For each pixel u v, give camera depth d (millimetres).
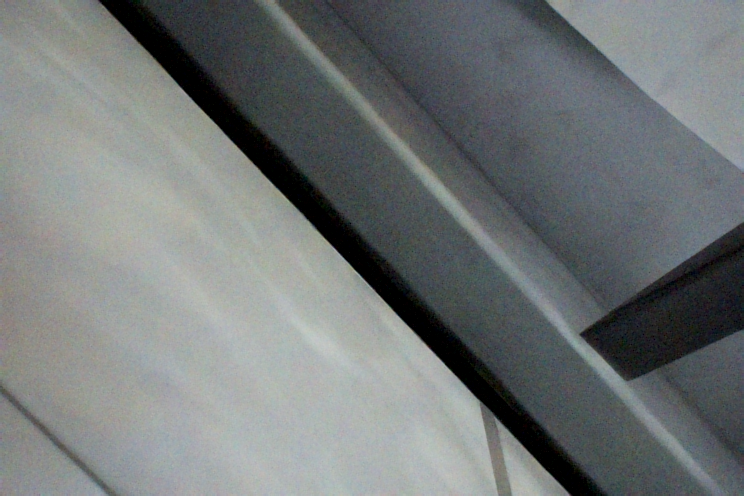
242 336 129
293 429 121
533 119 272
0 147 112
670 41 55
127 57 170
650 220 278
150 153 148
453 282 197
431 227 195
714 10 52
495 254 197
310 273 168
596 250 279
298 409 127
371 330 173
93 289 107
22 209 106
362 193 194
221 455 104
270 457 112
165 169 148
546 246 260
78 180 122
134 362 103
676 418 229
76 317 100
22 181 110
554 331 200
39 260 102
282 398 125
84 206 118
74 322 99
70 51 150
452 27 266
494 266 197
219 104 212
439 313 199
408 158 192
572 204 277
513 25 266
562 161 274
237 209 161
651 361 83
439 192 194
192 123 173
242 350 126
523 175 275
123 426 93
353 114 190
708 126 58
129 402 97
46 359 91
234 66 188
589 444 205
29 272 99
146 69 174
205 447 102
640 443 205
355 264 209
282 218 177
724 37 53
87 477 84
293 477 113
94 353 98
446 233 195
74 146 128
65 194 117
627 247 279
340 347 155
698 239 279
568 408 203
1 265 96
